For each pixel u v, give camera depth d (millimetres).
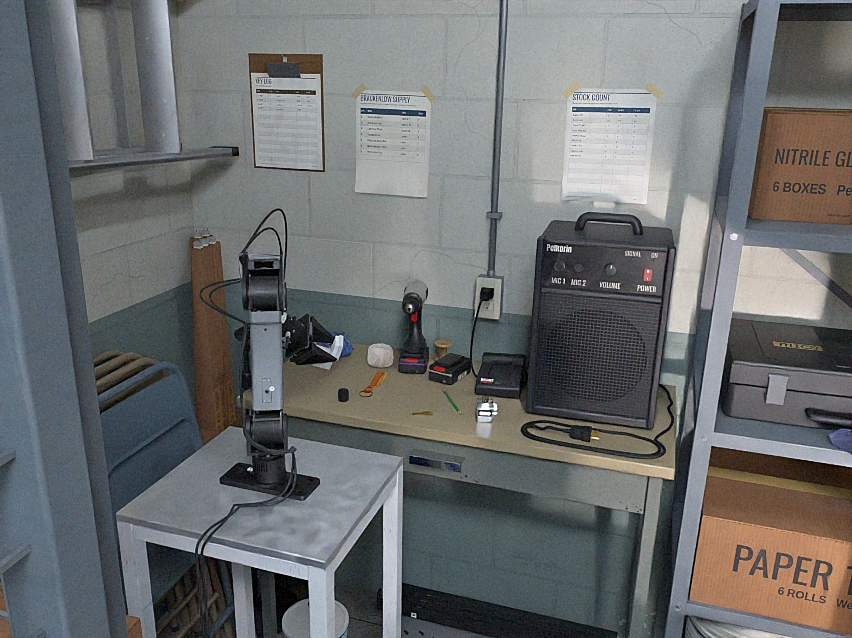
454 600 2335
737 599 1677
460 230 2080
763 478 1799
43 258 330
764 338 1727
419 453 1783
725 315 1490
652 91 1823
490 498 2302
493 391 1912
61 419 351
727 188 1832
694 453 1593
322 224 2206
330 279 2252
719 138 1809
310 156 2148
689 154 1841
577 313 1725
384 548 1648
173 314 2296
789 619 1651
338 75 2058
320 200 2185
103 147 1932
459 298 2140
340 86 2065
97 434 443
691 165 1846
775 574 1631
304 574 1279
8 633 950
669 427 1760
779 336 1750
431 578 2461
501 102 1921
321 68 2063
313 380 2003
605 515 2198
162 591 1921
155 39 1819
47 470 345
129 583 1423
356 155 2109
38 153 322
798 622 1646
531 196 1991
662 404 1899
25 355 326
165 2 1792
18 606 372
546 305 1745
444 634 2262
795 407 1591
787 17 1686
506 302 2100
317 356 1844
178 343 2338
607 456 1633
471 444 1720
